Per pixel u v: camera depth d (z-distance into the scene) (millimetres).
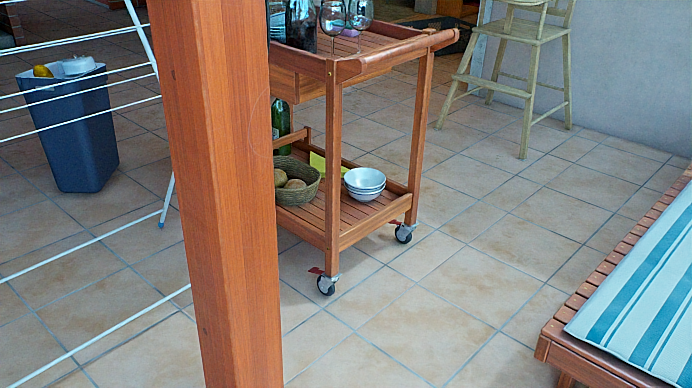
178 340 1670
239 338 1207
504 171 2651
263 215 1119
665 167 2729
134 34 4486
